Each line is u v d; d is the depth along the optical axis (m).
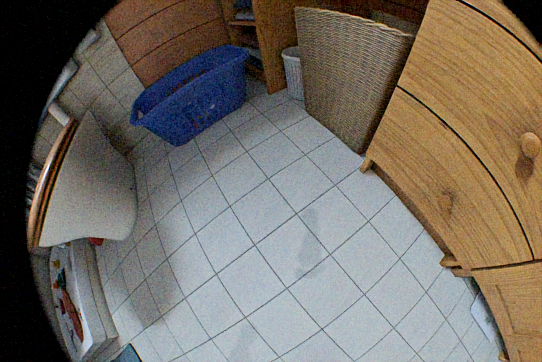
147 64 0.357
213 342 0.362
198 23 0.360
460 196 0.252
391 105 0.268
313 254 0.458
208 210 0.496
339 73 0.351
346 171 0.543
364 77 0.306
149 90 0.433
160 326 0.356
